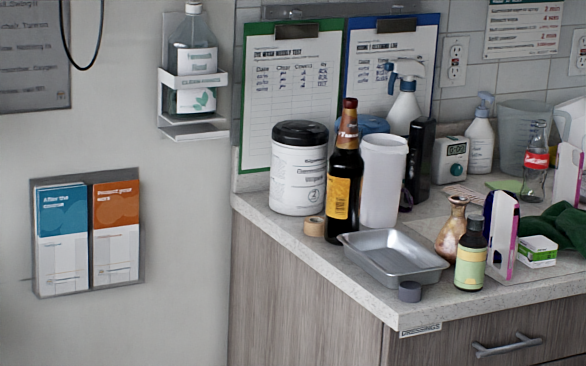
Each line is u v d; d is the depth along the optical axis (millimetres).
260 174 2374
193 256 2383
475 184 2494
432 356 1964
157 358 2420
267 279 2280
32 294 2235
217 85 2187
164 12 2180
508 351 1987
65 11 2086
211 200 2361
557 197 2353
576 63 2714
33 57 2085
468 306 1921
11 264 2194
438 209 2331
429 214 2300
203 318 2444
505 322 2023
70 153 2179
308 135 2197
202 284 2415
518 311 2029
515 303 1972
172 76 2145
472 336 1995
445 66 2533
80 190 2182
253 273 2335
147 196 2287
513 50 2611
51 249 2190
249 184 2369
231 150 2346
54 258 2199
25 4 2047
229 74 2288
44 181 2302
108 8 2124
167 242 2343
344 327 2027
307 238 2144
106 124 2196
